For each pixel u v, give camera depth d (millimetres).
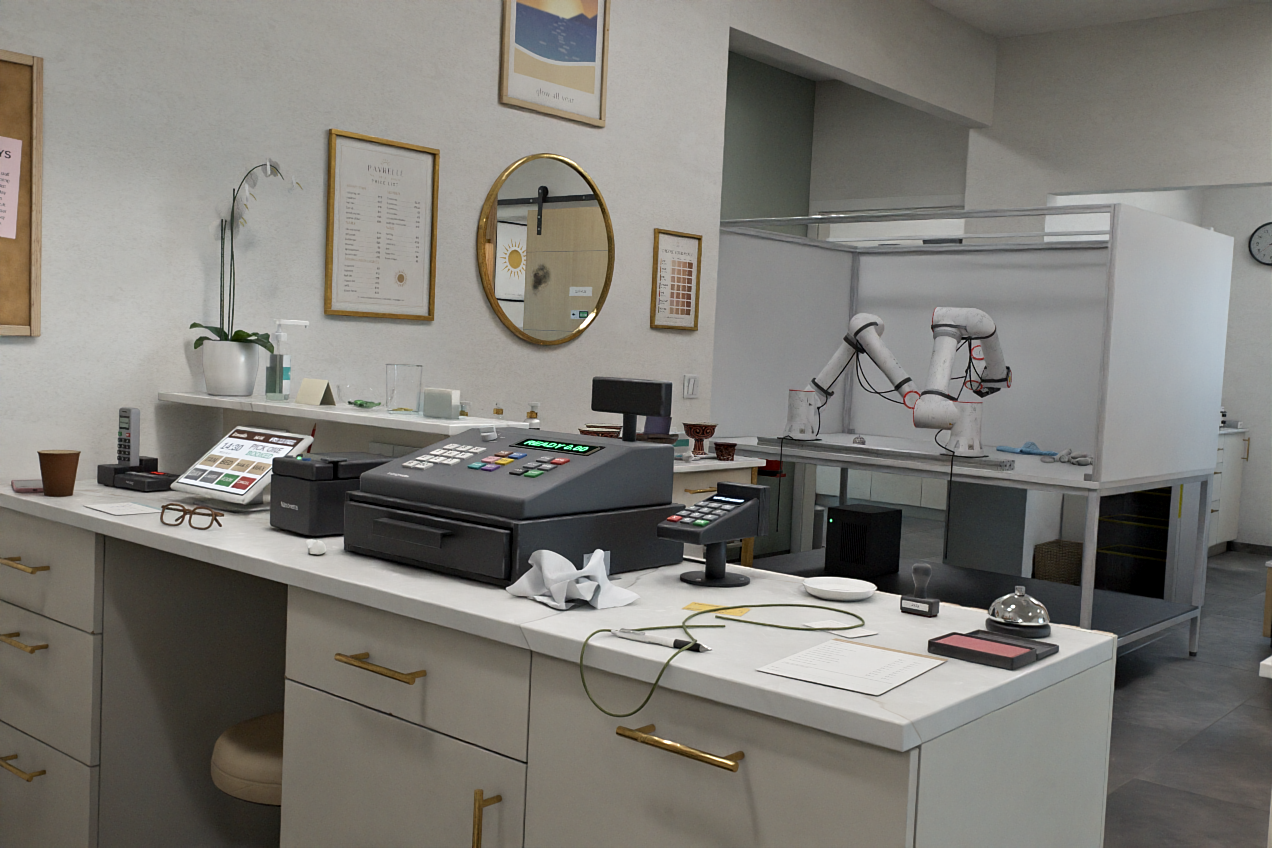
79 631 2383
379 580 1814
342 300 3335
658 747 1397
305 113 3212
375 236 3402
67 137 2756
